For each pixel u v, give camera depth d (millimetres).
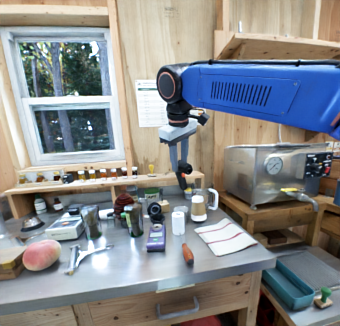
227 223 541
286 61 209
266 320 752
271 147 610
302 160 626
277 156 610
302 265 630
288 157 638
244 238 456
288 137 993
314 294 472
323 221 774
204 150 1024
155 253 435
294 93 212
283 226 728
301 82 201
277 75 214
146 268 381
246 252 418
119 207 612
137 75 859
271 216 669
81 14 686
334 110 188
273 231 867
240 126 923
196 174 826
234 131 924
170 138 412
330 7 942
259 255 404
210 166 1057
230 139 931
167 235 522
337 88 182
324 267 611
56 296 315
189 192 856
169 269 374
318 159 625
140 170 985
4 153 836
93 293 328
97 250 447
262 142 971
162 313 411
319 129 215
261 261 387
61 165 837
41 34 748
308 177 637
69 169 832
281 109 233
